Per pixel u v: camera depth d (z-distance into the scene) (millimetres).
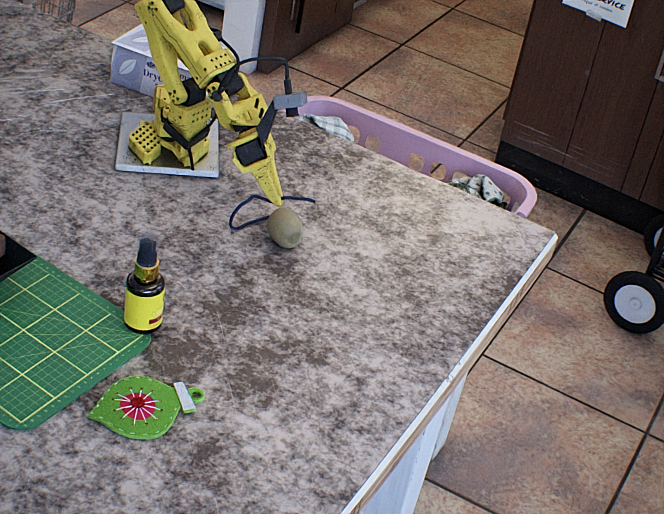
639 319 2830
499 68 3956
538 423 2545
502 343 2754
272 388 1225
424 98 3688
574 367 2720
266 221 1468
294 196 1439
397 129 2114
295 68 3721
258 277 1374
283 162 1586
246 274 1375
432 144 2092
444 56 3962
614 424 2576
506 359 2708
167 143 1510
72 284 1306
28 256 1272
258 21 3542
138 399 1168
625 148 3126
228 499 1091
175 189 1495
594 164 3202
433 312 1371
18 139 1536
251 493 1102
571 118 3171
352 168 1601
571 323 2857
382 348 1305
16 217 1396
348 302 1362
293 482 1122
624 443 2529
